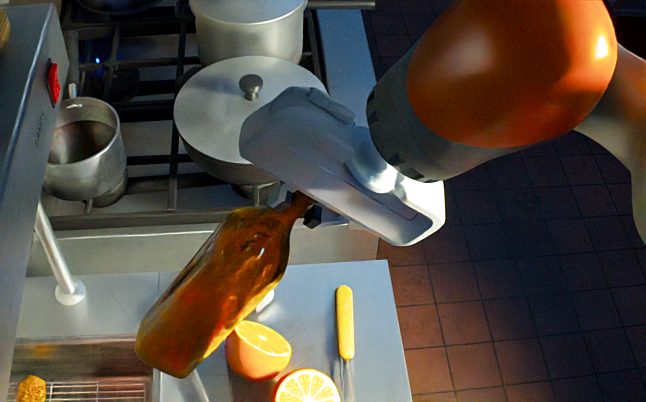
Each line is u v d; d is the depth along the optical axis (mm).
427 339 2166
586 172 2651
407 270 2327
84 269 1305
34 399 1086
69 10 1625
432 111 515
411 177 574
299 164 606
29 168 666
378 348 1132
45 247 1049
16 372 1145
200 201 1604
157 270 1330
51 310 1141
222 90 1259
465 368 2107
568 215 2508
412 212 655
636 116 515
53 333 1114
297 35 1444
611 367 2121
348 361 1115
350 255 1357
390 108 543
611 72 475
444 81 499
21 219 635
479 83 480
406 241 684
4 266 581
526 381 2084
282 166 609
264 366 1021
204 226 1264
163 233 1250
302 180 622
